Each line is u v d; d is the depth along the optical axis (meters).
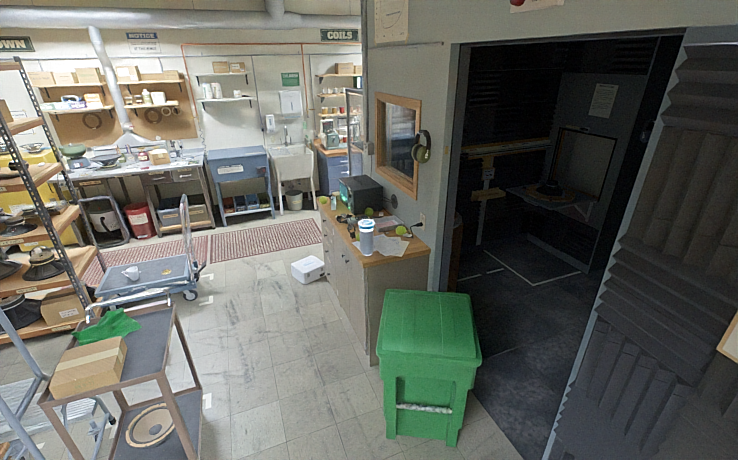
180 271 3.186
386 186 2.816
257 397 2.345
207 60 4.452
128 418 2.067
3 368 2.608
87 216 4.683
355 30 4.921
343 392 2.368
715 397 0.838
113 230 4.453
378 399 2.315
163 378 1.528
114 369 1.469
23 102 3.988
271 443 2.062
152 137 4.554
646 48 2.710
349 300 2.710
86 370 1.453
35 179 2.457
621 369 1.070
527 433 2.085
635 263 0.980
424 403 1.943
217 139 4.868
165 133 4.588
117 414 2.250
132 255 4.099
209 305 3.236
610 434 1.150
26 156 3.844
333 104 5.241
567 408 1.307
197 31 4.294
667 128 0.849
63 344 2.820
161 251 4.173
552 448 1.417
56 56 3.930
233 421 2.192
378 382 2.436
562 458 1.368
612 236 3.481
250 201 5.081
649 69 2.741
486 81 3.174
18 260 2.995
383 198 2.922
